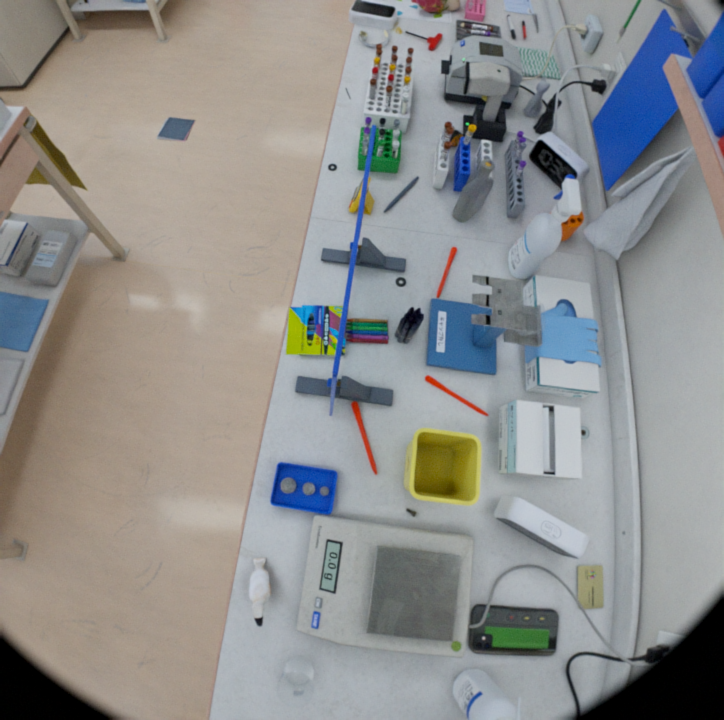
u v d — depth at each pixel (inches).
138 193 80.52
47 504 56.96
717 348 22.59
